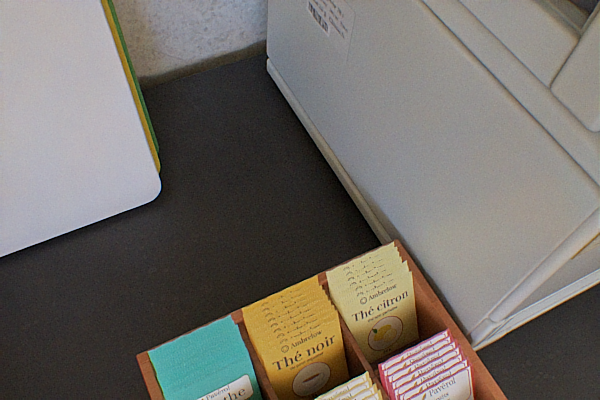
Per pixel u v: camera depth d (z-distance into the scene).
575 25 0.249
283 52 0.568
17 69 0.424
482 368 0.406
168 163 0.573
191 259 0.513
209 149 0.586
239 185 0.562
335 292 0.430
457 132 0.346
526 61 0.276
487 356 0.477
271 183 0.566
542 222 0.305
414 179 0.417
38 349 0.460
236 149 0.588
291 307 0.417
